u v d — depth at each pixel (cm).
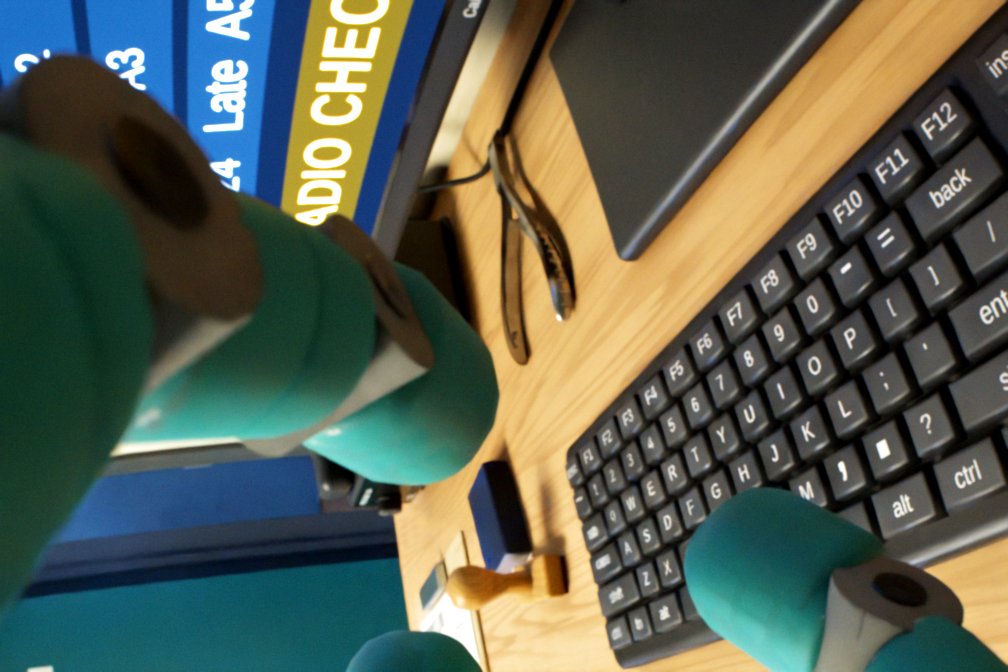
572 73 37.4
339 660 222.0
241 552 224.1
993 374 16.8
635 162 33.7
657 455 35.3
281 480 283.2
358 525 235.3
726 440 30.0
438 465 9.8
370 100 32.0
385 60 29.3
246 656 215.8
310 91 30.6
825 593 9.4
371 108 32.6
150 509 269.5
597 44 34.0
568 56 37.3
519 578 54.1
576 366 47.1
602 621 48.2
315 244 5.7
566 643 54.0
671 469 34.4
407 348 7.2
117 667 206.2
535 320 52.1
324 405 6.8
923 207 17.4
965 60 13.9
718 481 31.1
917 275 18.5
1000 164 14.2
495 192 55.4
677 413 33.0
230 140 33.0
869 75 19.5
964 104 14.5
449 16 26.9
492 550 60.5
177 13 23.7
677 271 34.7
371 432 8.4
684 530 34.6
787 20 20.8
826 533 9.8
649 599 39.5
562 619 54.2
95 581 213.2
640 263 37.8
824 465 25.3
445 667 12.0
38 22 21.5
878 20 17.9
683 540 35.5
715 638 34.5
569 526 51.4
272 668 217.0
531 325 52.9
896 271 19.7
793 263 24.2
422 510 88.7
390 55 29.0
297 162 35.9
